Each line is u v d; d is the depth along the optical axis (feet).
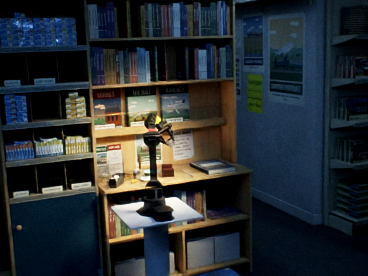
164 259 9.953
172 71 12.321
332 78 14.644
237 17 18.393
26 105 9.932
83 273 10.860
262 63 17.215
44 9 10.907
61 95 10.833
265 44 16.950
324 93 14.996
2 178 10.175
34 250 10.357
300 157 15.826
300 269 12.540
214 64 12.049
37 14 10.863
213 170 11.657
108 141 11.909
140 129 11.885
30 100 10.003
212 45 11.956
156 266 9.919
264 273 12.385
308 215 15.673
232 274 7.570
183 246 11.620
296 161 16.034
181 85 12.357
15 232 10.149
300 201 16.051
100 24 10.811
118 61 11.080
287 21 15.734
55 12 11.009
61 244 10.572
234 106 12.369
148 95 11.998
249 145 18.515
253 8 17.389
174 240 12.038
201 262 12.073
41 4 10.868
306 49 15.044
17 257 10.236
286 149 16.458
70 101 10.273
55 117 10.618
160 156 12.505
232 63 12.243
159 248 9.868
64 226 10.543
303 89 15.351
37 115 11.037
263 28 16.955
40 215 10.306
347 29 14.265
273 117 16.948
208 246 12.090
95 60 10.871
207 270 11.939
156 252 9.871
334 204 15.442
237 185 12.611
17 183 10.395
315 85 14.835
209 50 11.941
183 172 11.915
